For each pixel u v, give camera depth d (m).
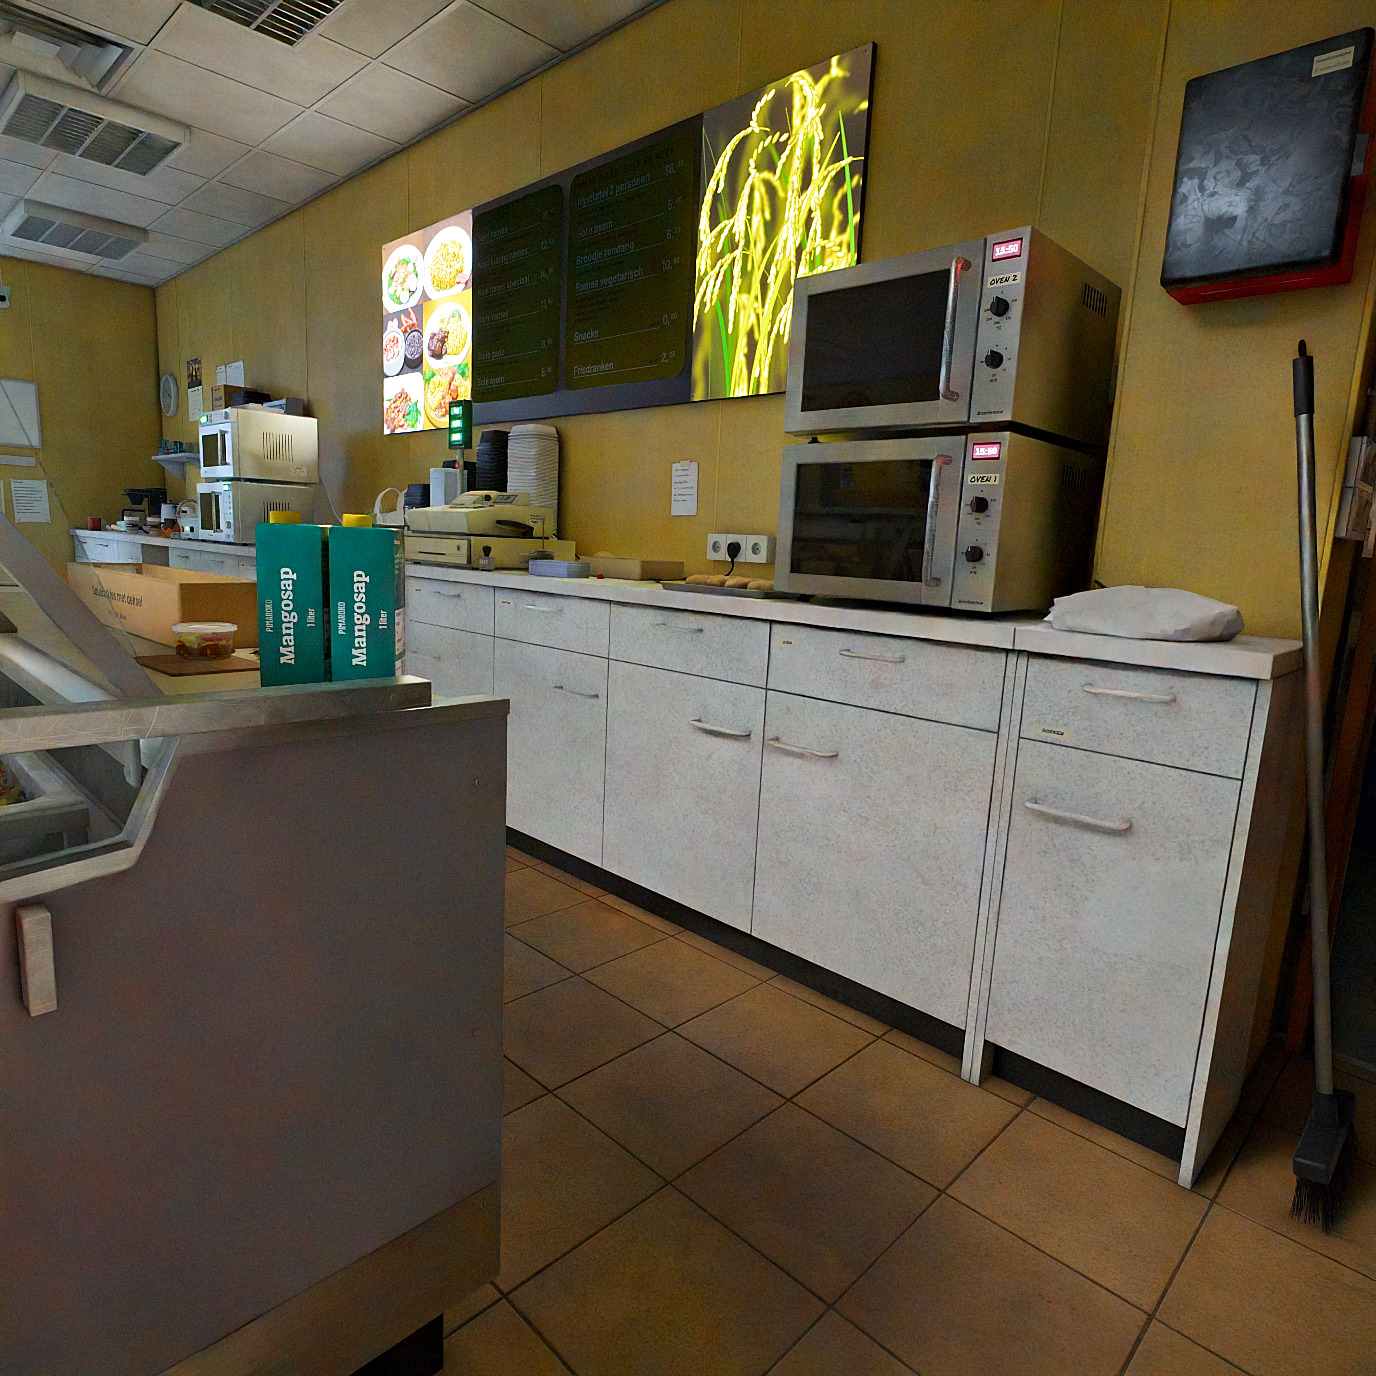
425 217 3.946
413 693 0.834
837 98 2.403
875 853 1.814
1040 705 1.544
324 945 0.856
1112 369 1.956
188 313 6.205
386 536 0.947
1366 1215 1.405
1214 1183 1.462
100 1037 0.726
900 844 1.770
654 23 2.878
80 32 3.177
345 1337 0.941
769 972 2.112
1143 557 1.712
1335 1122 1.441
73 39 3.428
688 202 2.807
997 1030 1.657
